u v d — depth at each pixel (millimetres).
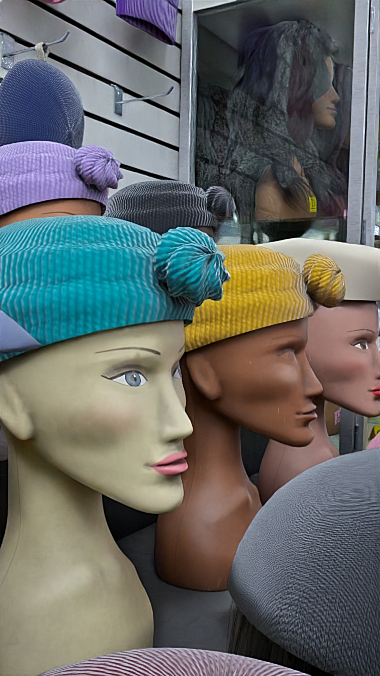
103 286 446
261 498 946
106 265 451
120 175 836
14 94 961
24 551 514
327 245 866
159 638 595
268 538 403
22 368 468
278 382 687
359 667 331
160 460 475
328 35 1440
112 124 1318
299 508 399
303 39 1427
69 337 448
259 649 398
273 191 1462
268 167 1437
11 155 817
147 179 1407
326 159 1616
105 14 1263
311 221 1518
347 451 1317
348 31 1556
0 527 677
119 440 465
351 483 391
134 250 463
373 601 337
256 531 420
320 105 1465
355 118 1284
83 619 500
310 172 1406
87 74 1247
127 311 451
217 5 1435
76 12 1194
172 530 712
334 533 368
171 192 1069
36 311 445
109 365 457
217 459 734
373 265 862
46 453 486
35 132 965
